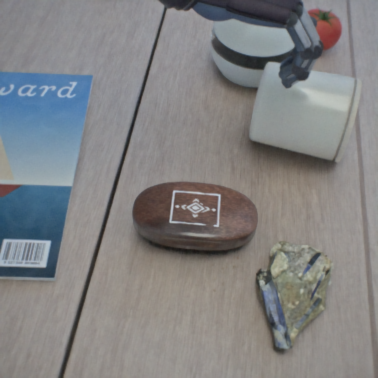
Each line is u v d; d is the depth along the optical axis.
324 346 0.459
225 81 0.663
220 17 0.424
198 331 0.464
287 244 0.504
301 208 0.548
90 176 0.564
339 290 0.493
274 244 0.520
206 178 0.568
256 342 0.459
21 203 0.532
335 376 0.444
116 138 0.598
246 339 0.461
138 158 0.581
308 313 0.464
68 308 0.472
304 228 0.533
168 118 0.620
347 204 0.553
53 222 0.520
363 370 0.448
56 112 0.611
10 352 0.446
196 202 0.500
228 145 0.598
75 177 0.562
